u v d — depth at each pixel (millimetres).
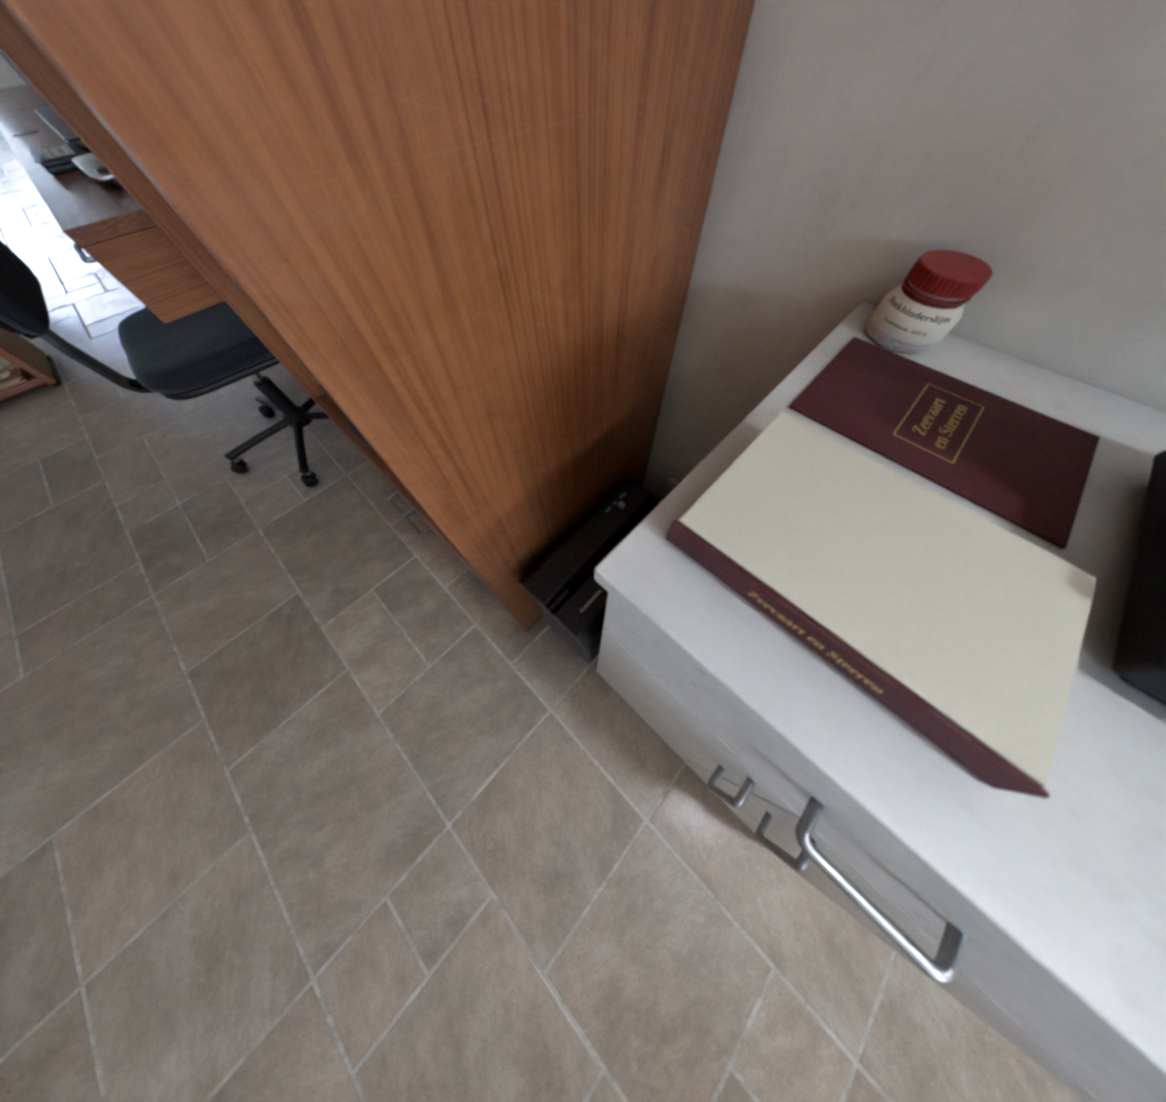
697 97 317
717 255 452
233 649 974
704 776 681
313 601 1041
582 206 299
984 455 265
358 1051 624
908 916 281
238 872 744
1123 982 136
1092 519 239
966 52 251
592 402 502
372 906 716
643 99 280
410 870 743
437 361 288
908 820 161
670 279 459
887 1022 633
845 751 175
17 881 741
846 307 393
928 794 166
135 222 554
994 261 301
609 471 710
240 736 869
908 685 166
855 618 182
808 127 327
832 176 336
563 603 610
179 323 974
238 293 666
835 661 188
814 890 719
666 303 487
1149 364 281
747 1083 602
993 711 160
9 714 900
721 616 209
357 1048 626
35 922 710
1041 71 237
